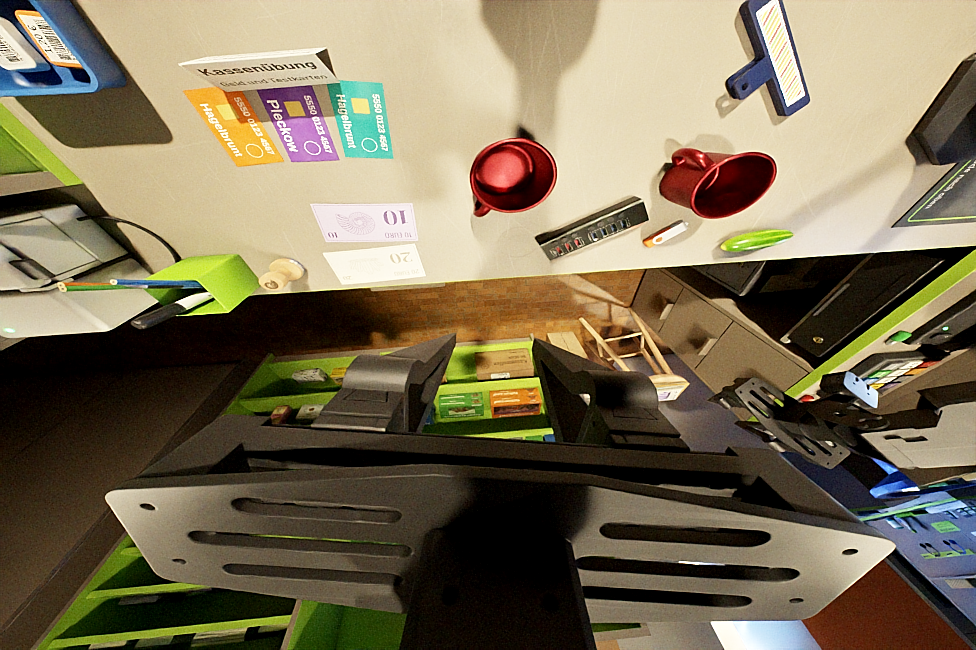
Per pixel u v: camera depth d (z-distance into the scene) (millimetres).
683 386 1450
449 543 56
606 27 285
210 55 278
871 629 1051
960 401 251
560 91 319
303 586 70
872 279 723
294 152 340
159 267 435
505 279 1640
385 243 435
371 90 305
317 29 271
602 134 352
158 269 437
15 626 905
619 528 61
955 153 391
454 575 51
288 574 70
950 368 837
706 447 1649
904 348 771
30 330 365
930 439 264
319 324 1781
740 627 1372
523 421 1784
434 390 135
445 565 53
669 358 2265
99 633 969
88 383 1762
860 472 4022
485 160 360
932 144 380
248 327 1753
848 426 305
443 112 324
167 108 304
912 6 291
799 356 924
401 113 322
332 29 272
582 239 426
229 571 68
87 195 357
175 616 1120
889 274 692
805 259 983
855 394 365
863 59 319
